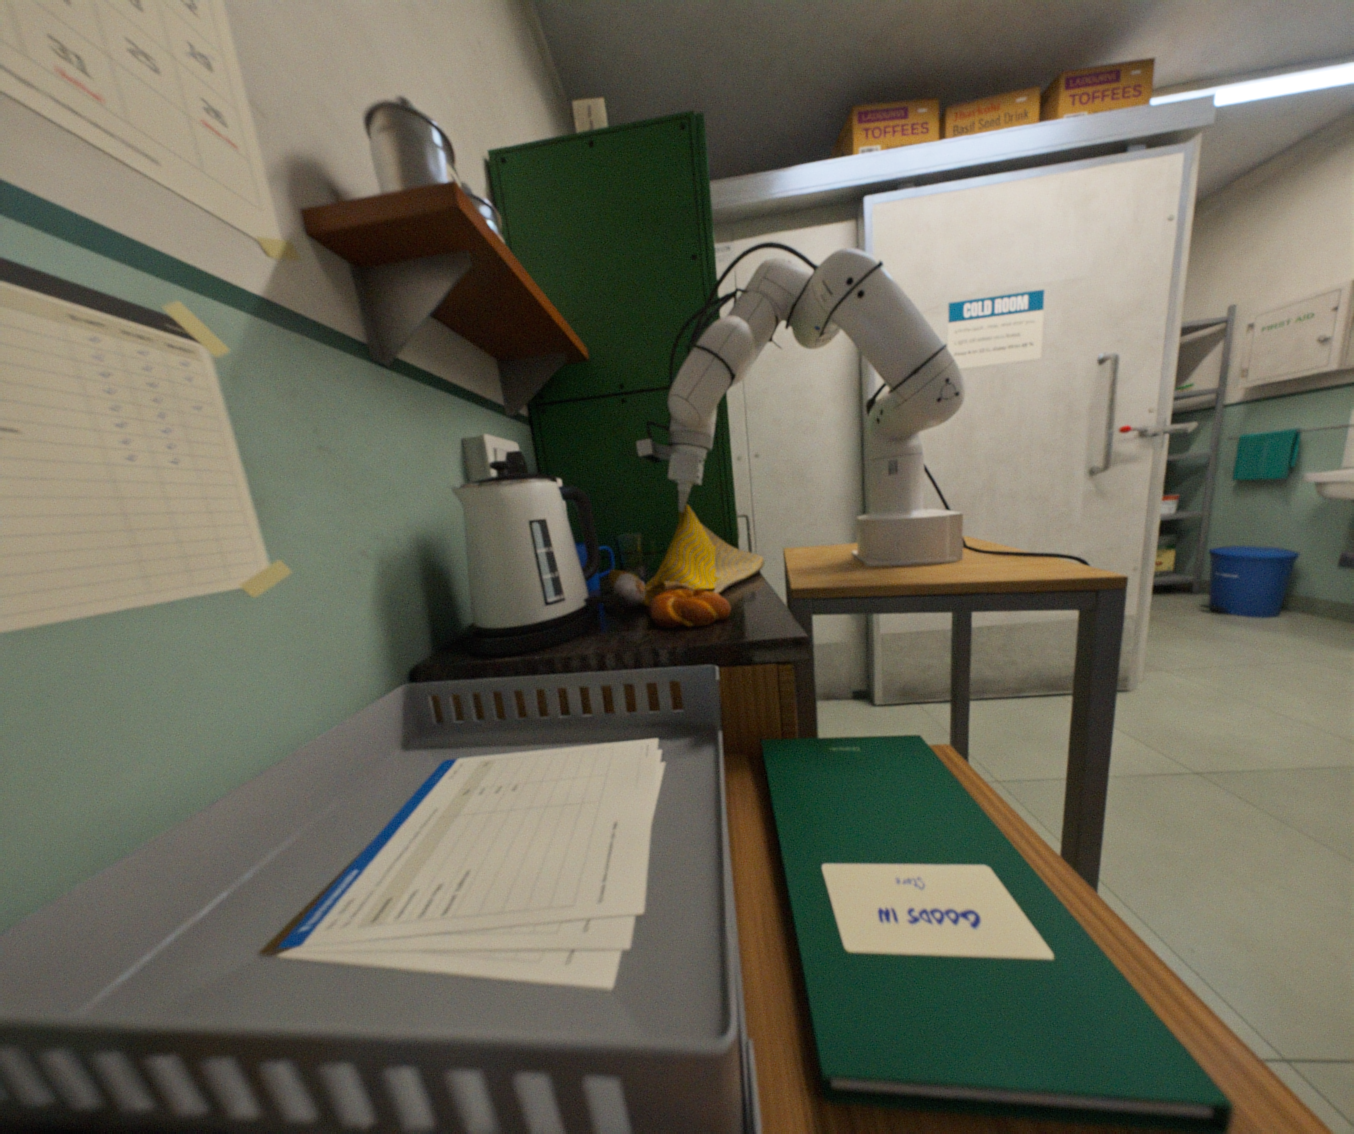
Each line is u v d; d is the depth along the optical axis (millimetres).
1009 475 1446
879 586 482
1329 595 1992
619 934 193
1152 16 1307
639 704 369
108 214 244
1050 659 1560
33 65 220
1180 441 2546
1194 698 1485
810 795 327
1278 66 1533
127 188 254
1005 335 1363
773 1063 188
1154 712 1431
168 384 264
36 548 206
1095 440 1406
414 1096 146
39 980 175
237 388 305
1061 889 250
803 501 1583
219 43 314
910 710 1601
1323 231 1904
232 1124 138
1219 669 1655
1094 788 463
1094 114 1223
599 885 218
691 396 532
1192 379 2455
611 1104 139
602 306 774
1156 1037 172
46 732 204
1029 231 1303
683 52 1264
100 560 227
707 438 597
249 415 311
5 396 201
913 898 239
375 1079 125
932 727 1481
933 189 1299
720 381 528
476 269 451
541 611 453
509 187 747
